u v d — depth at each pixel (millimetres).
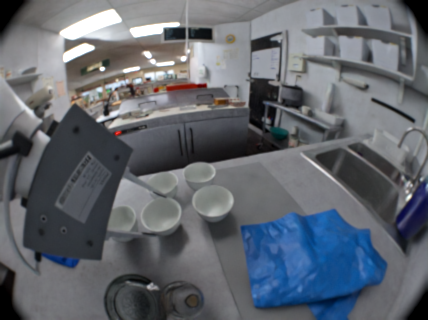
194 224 244
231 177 354
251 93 2853
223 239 214
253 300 119
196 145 1321
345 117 1098
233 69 2879
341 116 1148
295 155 452
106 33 1583
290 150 482
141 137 1074
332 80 1103
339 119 1058
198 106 1330
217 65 2981
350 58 637
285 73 1796
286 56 1626
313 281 107
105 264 151
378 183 335
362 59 532
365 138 707
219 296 135
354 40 482
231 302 127
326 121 1179
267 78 2214
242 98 3186
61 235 57
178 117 1122
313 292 96
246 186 325
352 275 84
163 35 2156
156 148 1181
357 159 452
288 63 1583
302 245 162
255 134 2970
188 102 1369
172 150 1253
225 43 2571
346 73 882
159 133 1121
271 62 1957
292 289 112
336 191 289
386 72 367
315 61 1196
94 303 84
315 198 280
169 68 9585
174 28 2139
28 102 475
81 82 5662
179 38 2324
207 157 1443
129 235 150
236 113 1304
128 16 1284
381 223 159
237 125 1370
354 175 473
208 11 1672
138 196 298
